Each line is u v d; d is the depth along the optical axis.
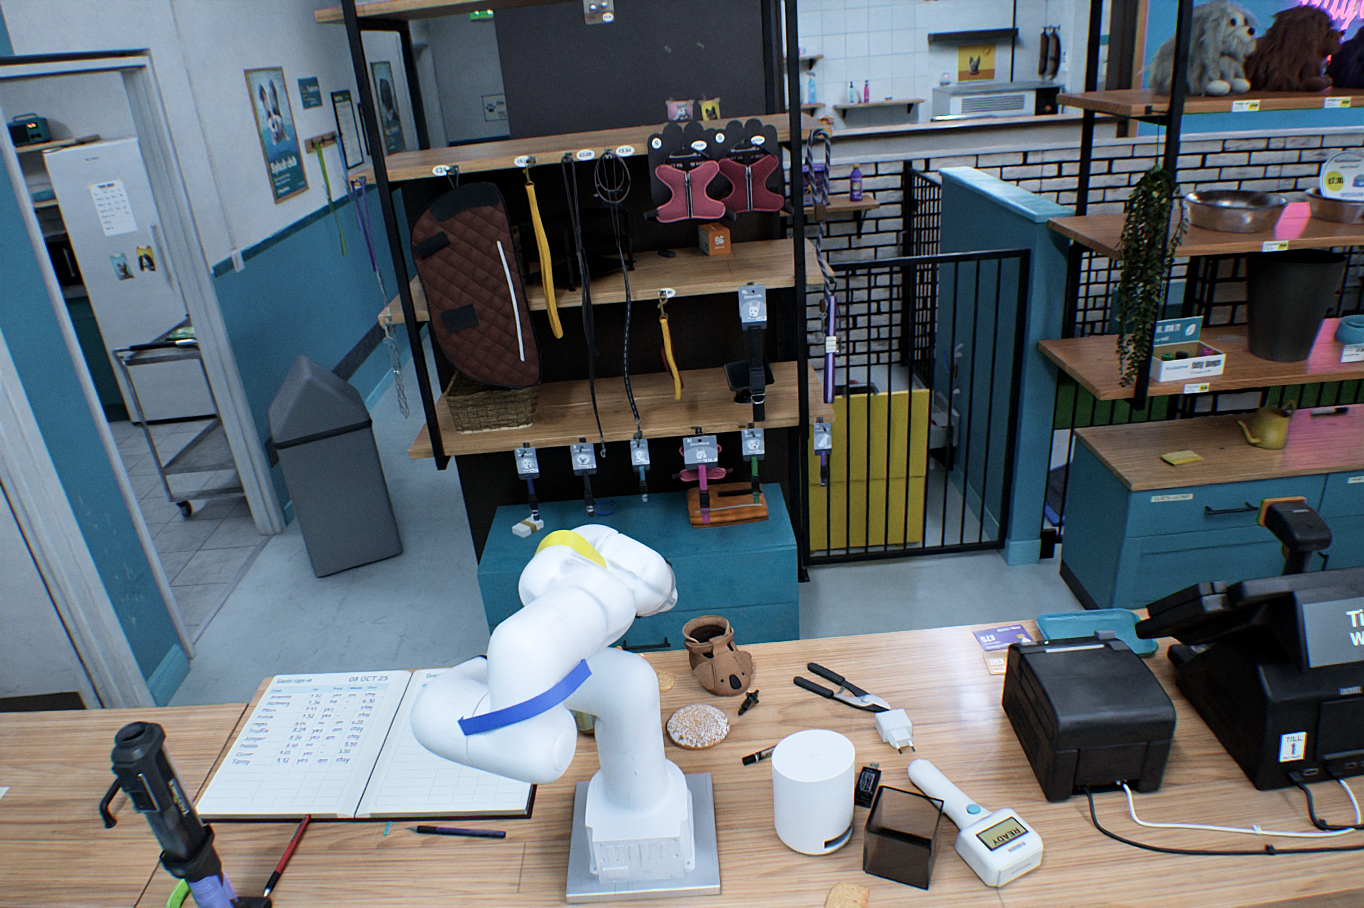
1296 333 2.408
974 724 1.266
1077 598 3.018
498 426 2.516
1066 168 4.726
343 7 1.941
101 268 5.000
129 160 4.738
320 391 3.323
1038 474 3.083
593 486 3.075
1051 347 2.722
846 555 3.276
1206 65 2.126
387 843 1.164
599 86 4.571
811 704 1.339
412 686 1.445
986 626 1.466
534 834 1.160
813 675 1.399
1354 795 1.064
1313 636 0.954
